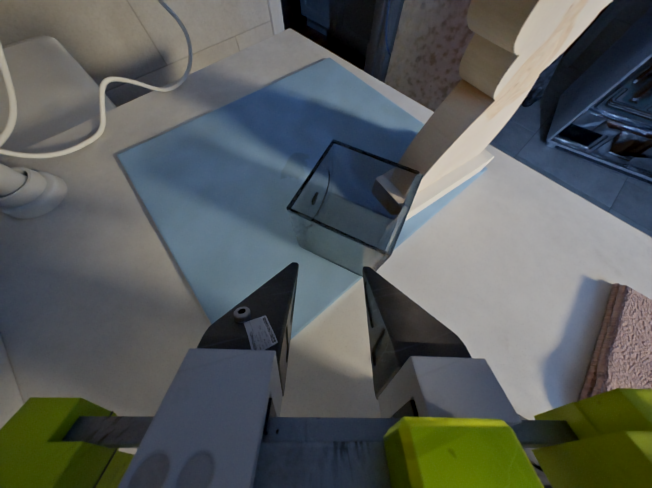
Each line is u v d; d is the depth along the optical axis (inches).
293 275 4.11
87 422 2.03
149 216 9.11
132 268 8.18
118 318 7.45
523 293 7.95
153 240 8.66
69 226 8.88
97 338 7.19
